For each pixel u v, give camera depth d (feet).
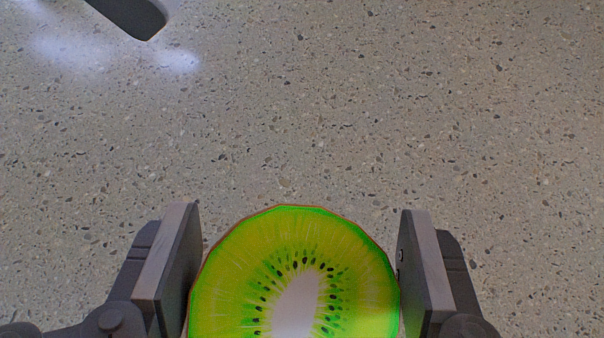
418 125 1.240
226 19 1.389
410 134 1.228
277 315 0.423
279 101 1.267
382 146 1.212
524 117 1.256
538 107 1.270
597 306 1.044
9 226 1.106
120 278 0.392
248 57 1.330
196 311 0.411
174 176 1.167
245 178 1.167
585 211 1.142
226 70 1.309
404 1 1.429
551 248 1.100
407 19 1.398
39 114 1.239
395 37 1.368
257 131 1.226
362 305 0.436
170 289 0.383
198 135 1.218
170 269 0.383
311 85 1.291
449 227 1.119
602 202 1.152
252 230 0.423
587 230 1.121
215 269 0.416
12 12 1.390
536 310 1.039
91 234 1.100
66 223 1.111
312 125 1.236
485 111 1.262
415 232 0.422
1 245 1.086
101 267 1.067
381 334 0.438
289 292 0.426
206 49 1.340
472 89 1.292
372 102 1.270
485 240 1.107
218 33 1.366
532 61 1.337
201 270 0.414
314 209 0.433
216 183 1.161
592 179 1.179
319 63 1.324
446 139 1.223
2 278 1.053
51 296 1.038
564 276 1.072
